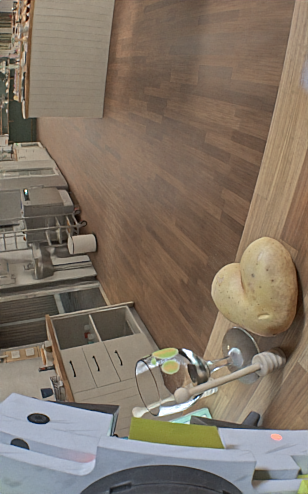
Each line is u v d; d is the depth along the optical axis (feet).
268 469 0.269
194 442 0.265
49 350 8.787
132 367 8.182
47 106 10.520
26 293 13.109
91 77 10.647
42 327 24.980
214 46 5.267
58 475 0.234
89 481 0.234
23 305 26.892
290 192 0.788
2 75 35.856
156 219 8.365
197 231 6.655
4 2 31.113
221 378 0.782
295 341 0.816
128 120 9.367
